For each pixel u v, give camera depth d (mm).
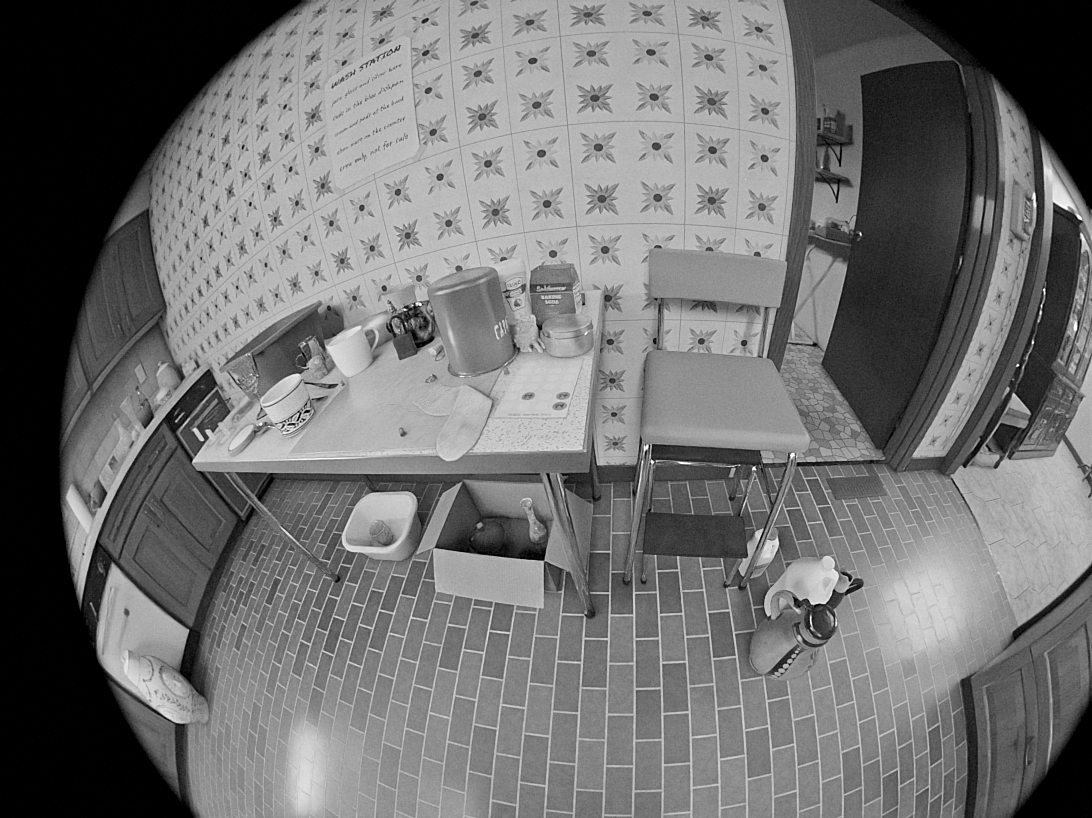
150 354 521
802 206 576
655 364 734
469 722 704
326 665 762
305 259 650
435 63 320
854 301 1430
